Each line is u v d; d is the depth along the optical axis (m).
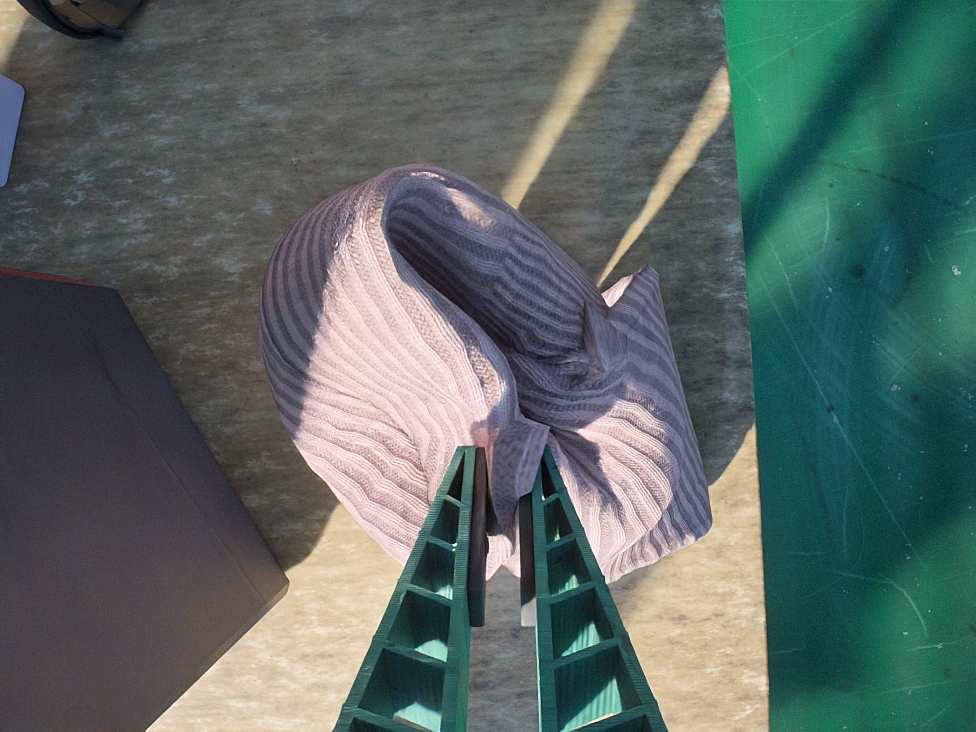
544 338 0.123
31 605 0.134
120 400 0.206
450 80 0.247
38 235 0.250
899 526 1.036
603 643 0.086
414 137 0.247
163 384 0.237
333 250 0.111
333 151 0.248
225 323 0.248
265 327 0.132
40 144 0.250
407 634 0.097
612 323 0.131
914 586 1.036
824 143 1.038
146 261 0.249
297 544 0.248
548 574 0.103
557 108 0.246
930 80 1.035
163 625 0.168
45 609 0.137
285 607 0.248
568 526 0.107
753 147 1.040
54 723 0.123
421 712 0.090
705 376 0.245
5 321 0.175
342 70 0.248
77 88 0.249
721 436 0.245
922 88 1.035
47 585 0.141
